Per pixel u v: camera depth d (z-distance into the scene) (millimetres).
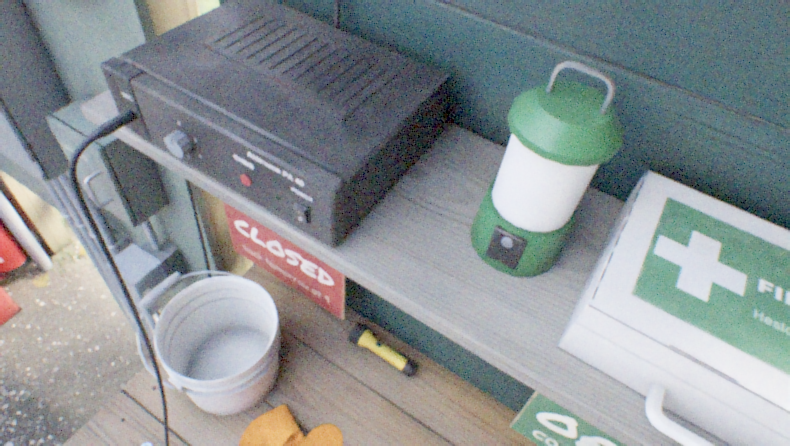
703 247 441
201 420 974
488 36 548
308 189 449
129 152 901
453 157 603
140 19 696
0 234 1943
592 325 407
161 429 958
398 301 478
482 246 498
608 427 416
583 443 822
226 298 1015
